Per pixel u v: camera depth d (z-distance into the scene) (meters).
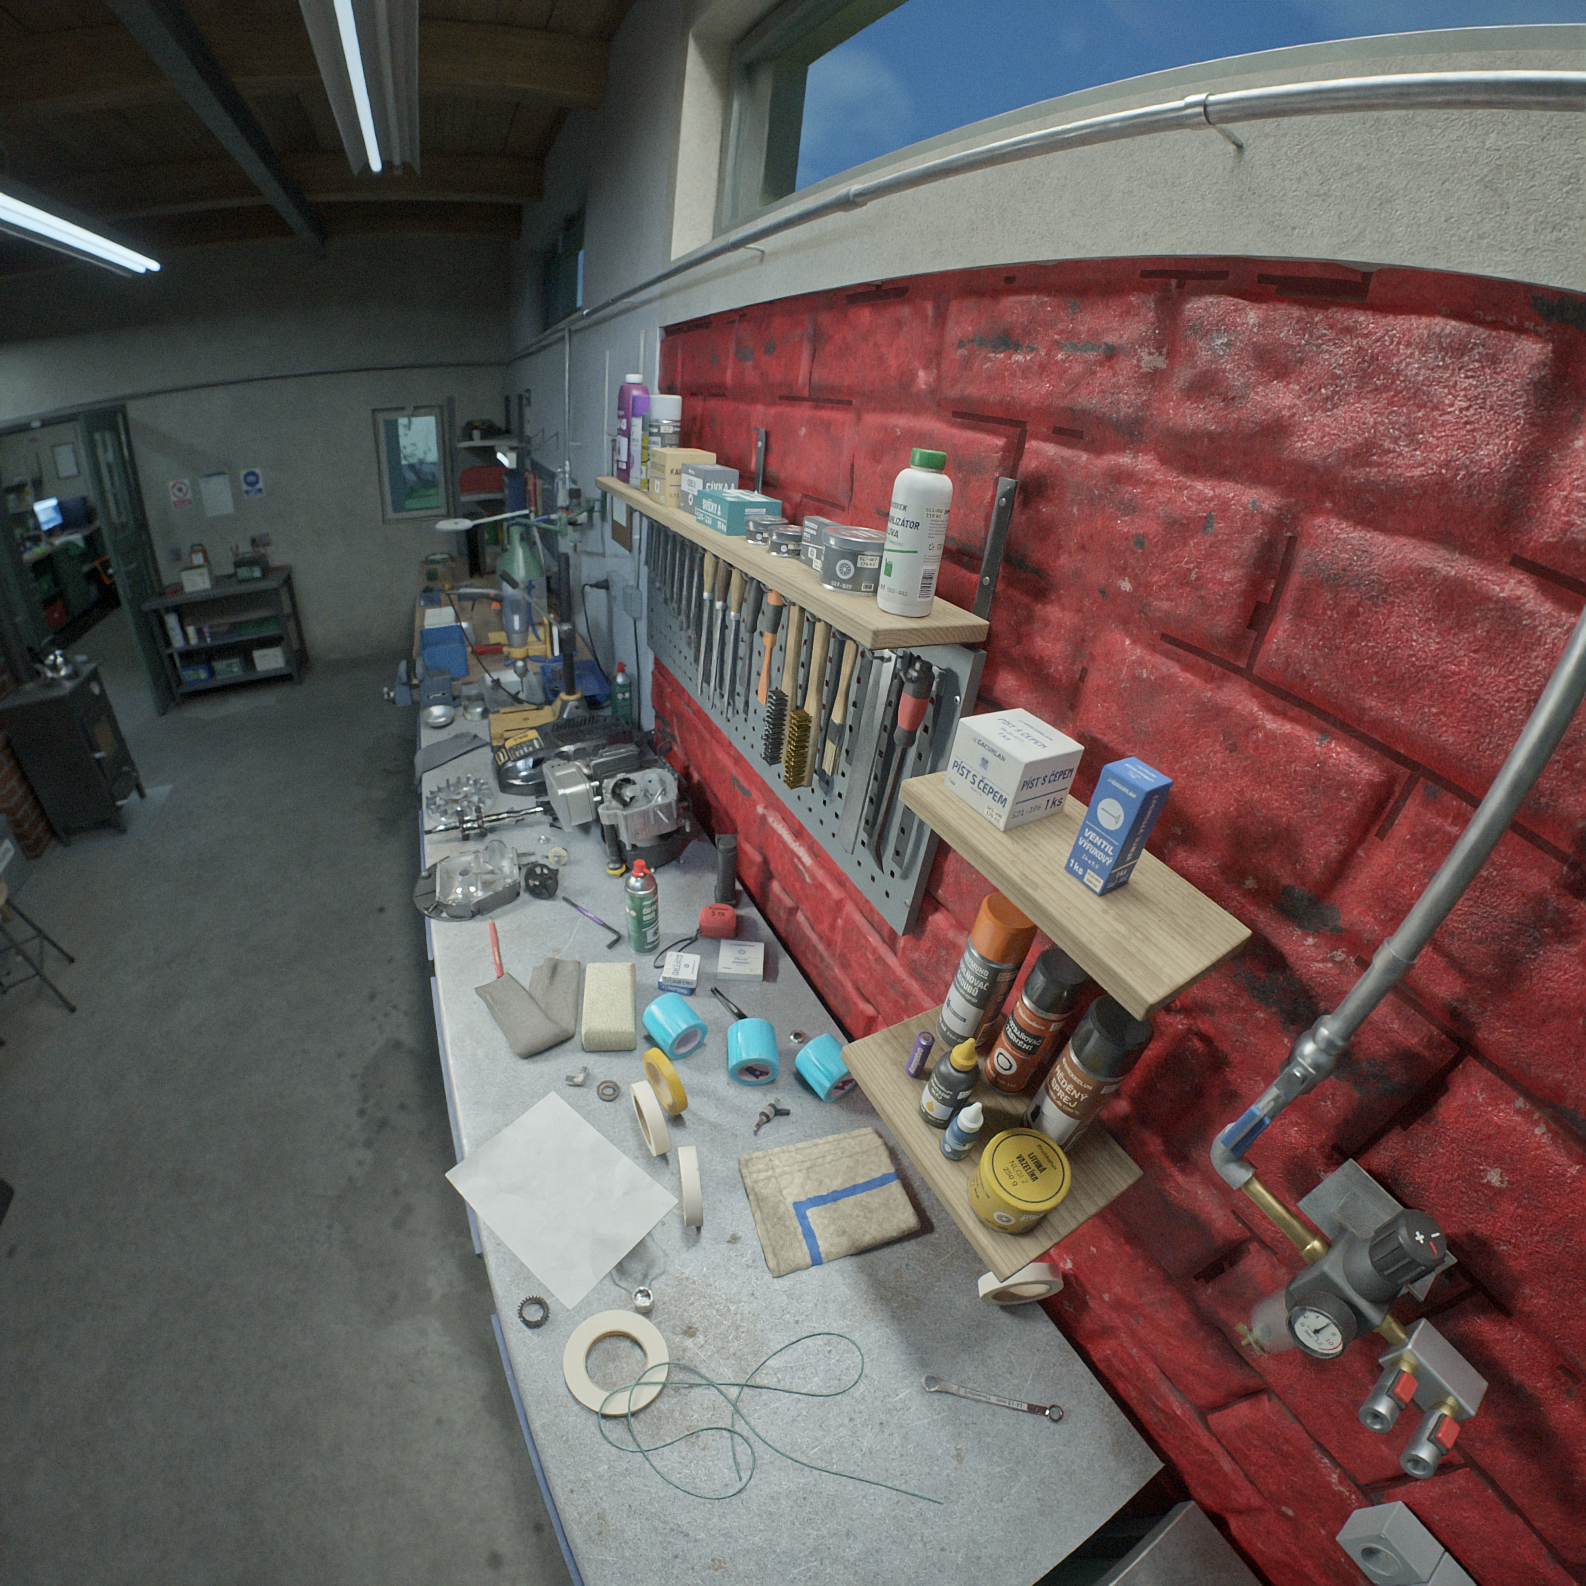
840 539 0.670
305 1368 1.061
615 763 1.519
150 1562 0.588
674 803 1.393
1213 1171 0.520
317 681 4.124
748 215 1.074
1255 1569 0.427
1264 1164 0.471
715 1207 0.844
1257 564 0.420
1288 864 0.437
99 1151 1.319
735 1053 1.003
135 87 0.838
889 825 0.888
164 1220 1.235
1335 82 0.208
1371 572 0.344
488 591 1.662
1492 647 0.286
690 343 1.235
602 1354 0.652
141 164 1.491
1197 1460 0.522
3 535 2.746
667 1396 0.619
